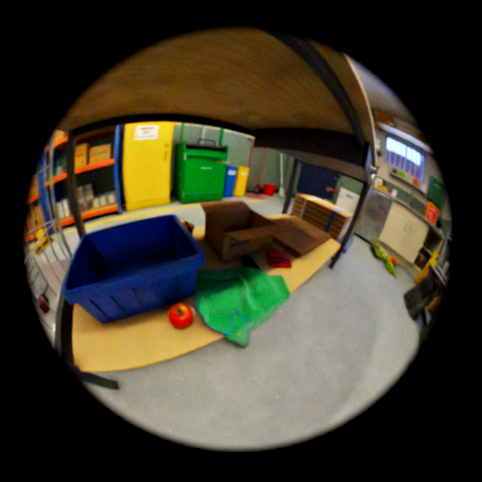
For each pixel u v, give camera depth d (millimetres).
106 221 1116
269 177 3128
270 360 400
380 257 1281
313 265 627
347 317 566
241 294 433
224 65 120
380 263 1139
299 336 497
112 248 385
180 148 1517
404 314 443
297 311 624
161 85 163
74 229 847
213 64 114
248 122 533
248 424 149
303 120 356
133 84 111
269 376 338
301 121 372
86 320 193
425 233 674
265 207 2137
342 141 329
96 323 207
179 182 1719
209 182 1835
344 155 346
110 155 954
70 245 643
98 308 193
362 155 294
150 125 1033
